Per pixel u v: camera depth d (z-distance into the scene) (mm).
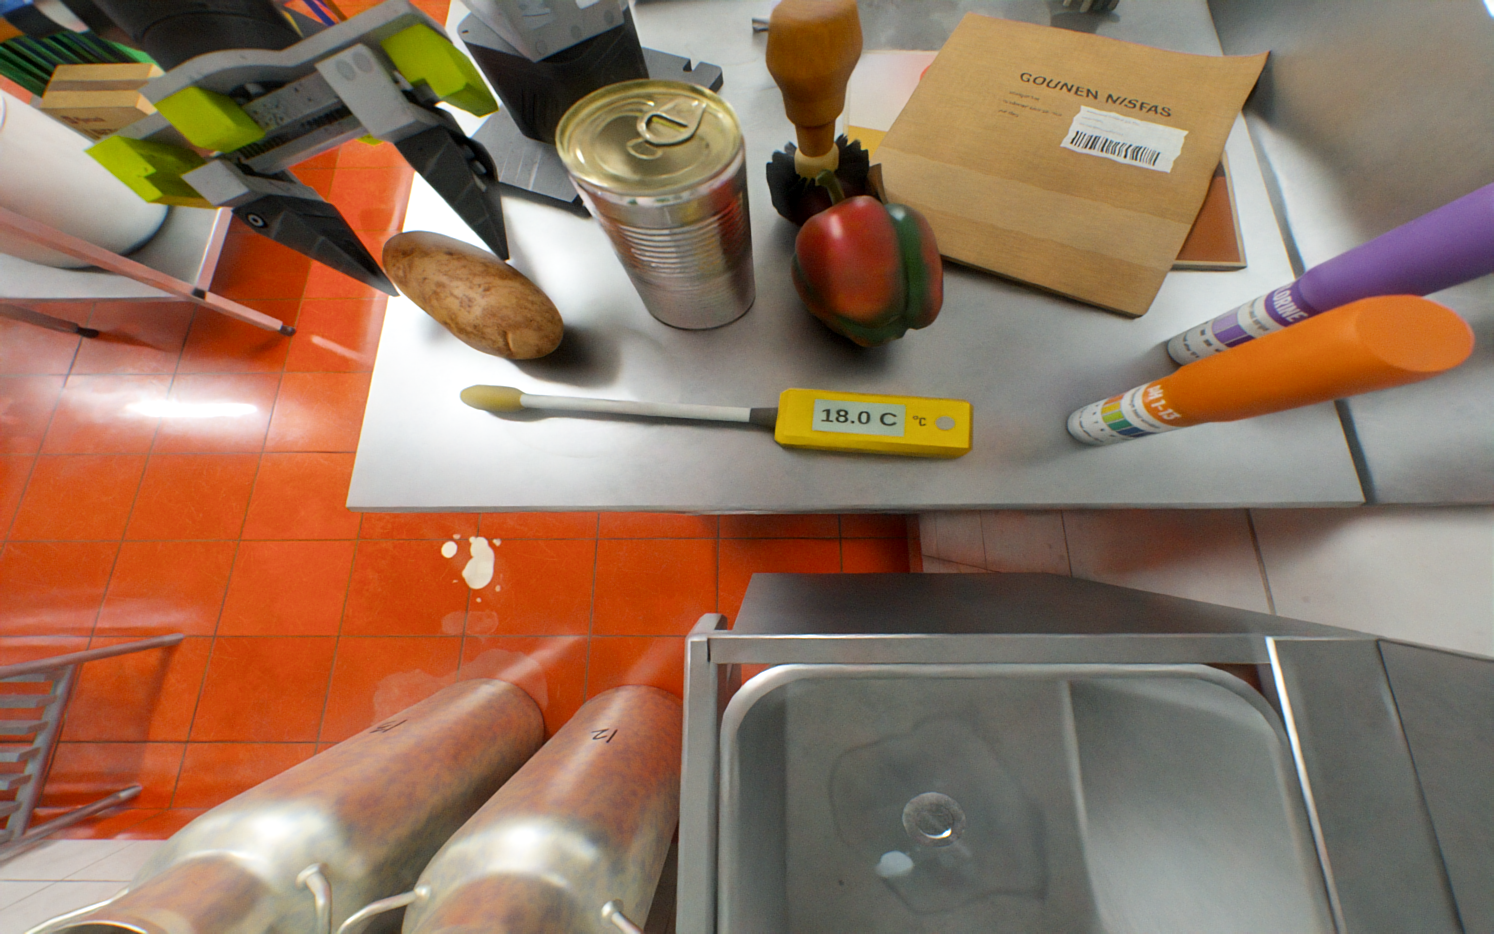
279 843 547
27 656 1057
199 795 984
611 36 230
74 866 813
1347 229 240
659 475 240
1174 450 239
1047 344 254
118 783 992
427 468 243
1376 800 218
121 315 1263
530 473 241
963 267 266
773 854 287
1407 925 206
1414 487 216
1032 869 320
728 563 1081
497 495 239
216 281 1284
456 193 194
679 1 319
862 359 254
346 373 1212
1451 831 208
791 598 359
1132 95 284
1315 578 271
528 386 253
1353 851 213
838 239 192
